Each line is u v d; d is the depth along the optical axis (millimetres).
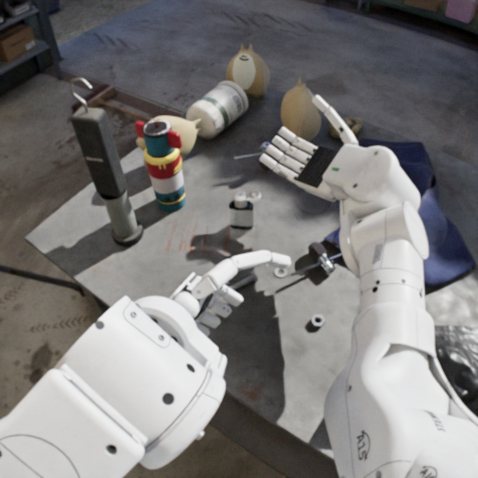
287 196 834
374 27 3363
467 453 285
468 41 3249
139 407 241
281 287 696
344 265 721
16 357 1493
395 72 2820
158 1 3912
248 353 621
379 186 518
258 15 3539
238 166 897
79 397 222
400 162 800
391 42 3161
